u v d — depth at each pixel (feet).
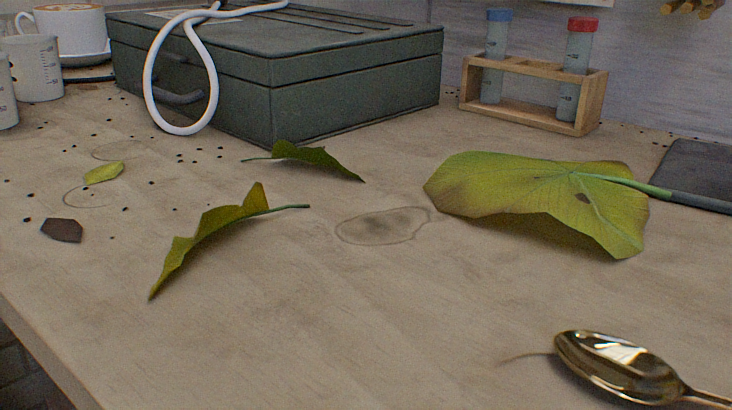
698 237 1.325
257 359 0.930
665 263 1.218
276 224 1.354
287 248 1.253
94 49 2.834
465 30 2.587
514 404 0.849
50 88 2.257
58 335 0.977
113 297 1.079
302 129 1.815
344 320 1.026
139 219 1.367
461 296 1.098
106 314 1.032
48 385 3.854
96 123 2.024
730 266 1.211
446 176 1.518
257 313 1.041
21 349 3.648
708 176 1.565
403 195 1.512
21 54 2.155
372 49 1.926
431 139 1.919
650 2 2.046
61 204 1.435
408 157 1.764
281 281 1.136
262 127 1.775
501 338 0.986
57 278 1.135
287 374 0.900
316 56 1.762
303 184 1.568
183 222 1.357
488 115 2.165
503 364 0.927
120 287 1.109
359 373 0.904
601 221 1.269
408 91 2.131
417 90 2.167
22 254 1.215
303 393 0.863
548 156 1.789
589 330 0.950
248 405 0.840
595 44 2.220
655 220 1.400
